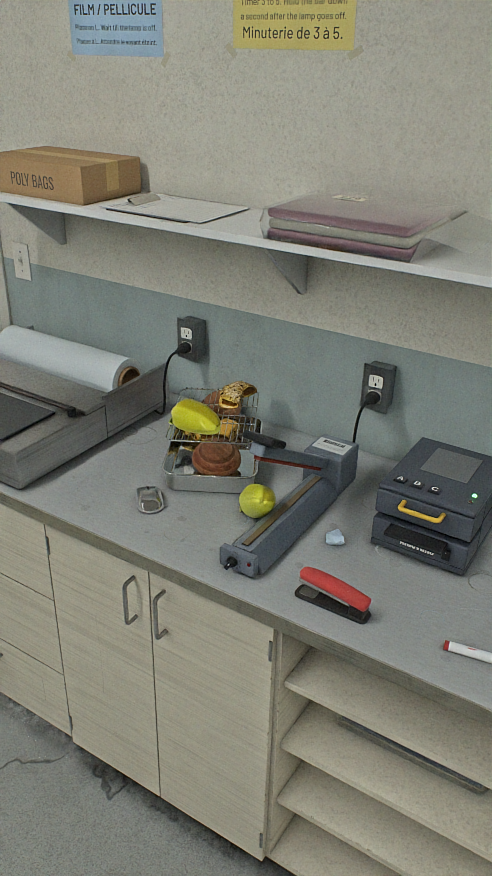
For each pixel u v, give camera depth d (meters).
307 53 1.599
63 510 1.656
